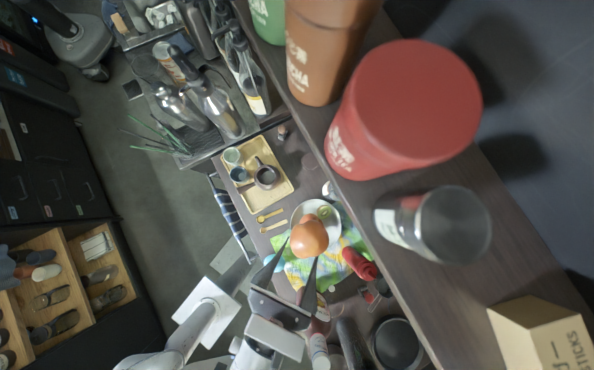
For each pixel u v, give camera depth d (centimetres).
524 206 20.6
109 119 152.2
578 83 13.5
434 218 12.8
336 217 61.3
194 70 36.6
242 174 63.0
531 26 14.2
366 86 11.0
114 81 157.2
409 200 14.2
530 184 19.1
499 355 18.6
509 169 20.2
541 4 13.3
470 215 12.9
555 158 16.5
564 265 19.9
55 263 98.8
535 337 15.7
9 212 86.8
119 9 72.1
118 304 121.9
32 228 91.6
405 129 10.7
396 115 10.8
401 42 11.4
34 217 94.0
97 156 147.4
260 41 22.8
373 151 11.2
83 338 87.9
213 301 71.7
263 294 29.9
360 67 11.1
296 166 65.6
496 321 18.3
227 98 48.2
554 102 15.0
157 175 147.0
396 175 20.9
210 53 66.9
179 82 68.6
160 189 145.5
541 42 14.1
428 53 11.5
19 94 117.8
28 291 96.4
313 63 15.1
